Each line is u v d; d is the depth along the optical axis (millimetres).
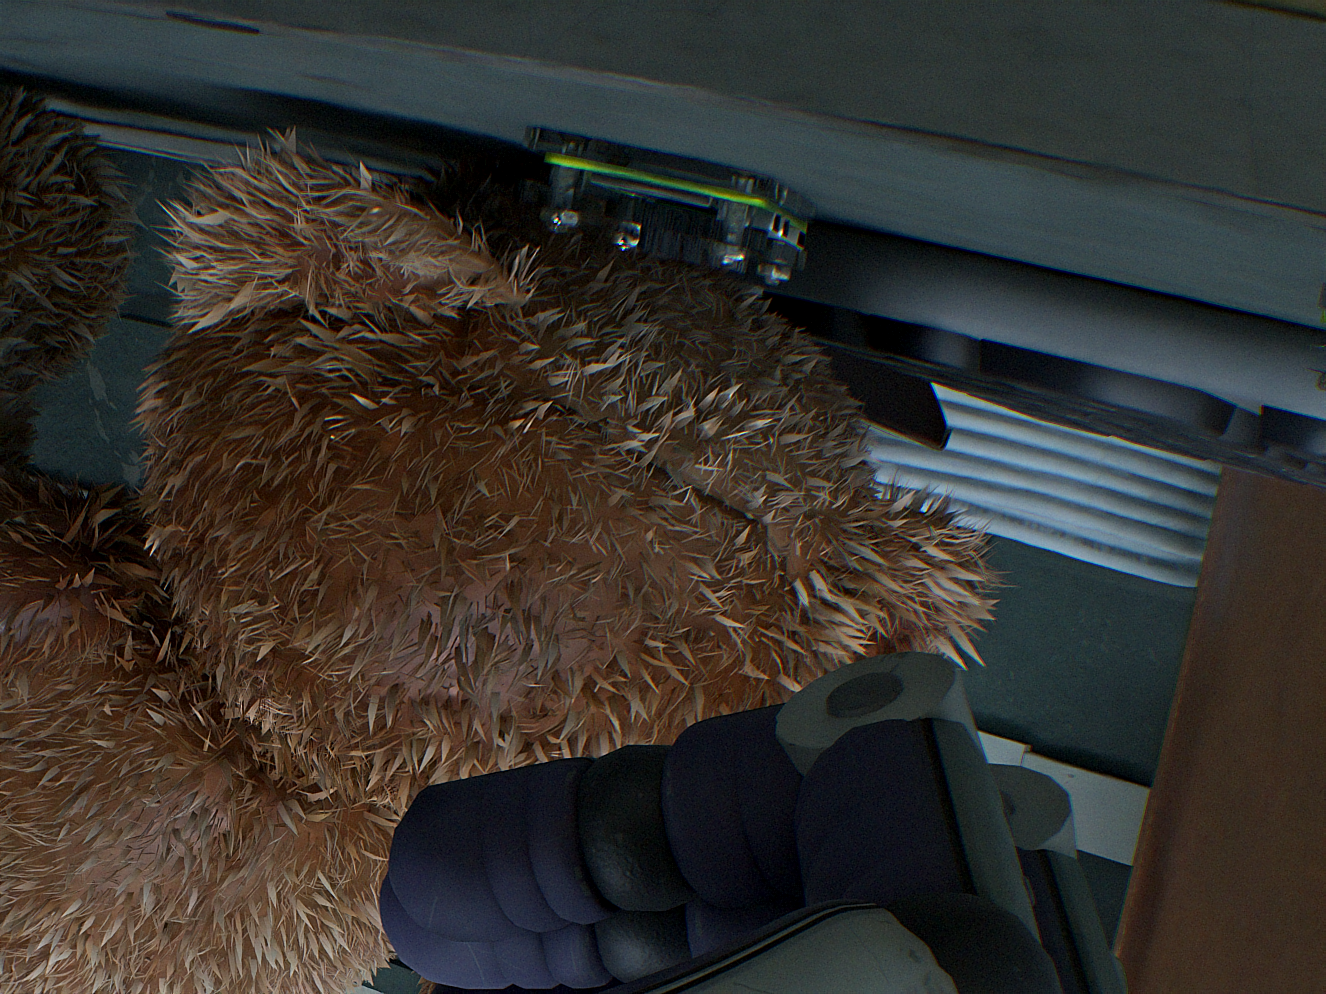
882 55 278
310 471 503
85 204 665
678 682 510
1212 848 757
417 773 530
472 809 244
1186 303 489
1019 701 1018
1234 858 749
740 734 235
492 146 526
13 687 578
